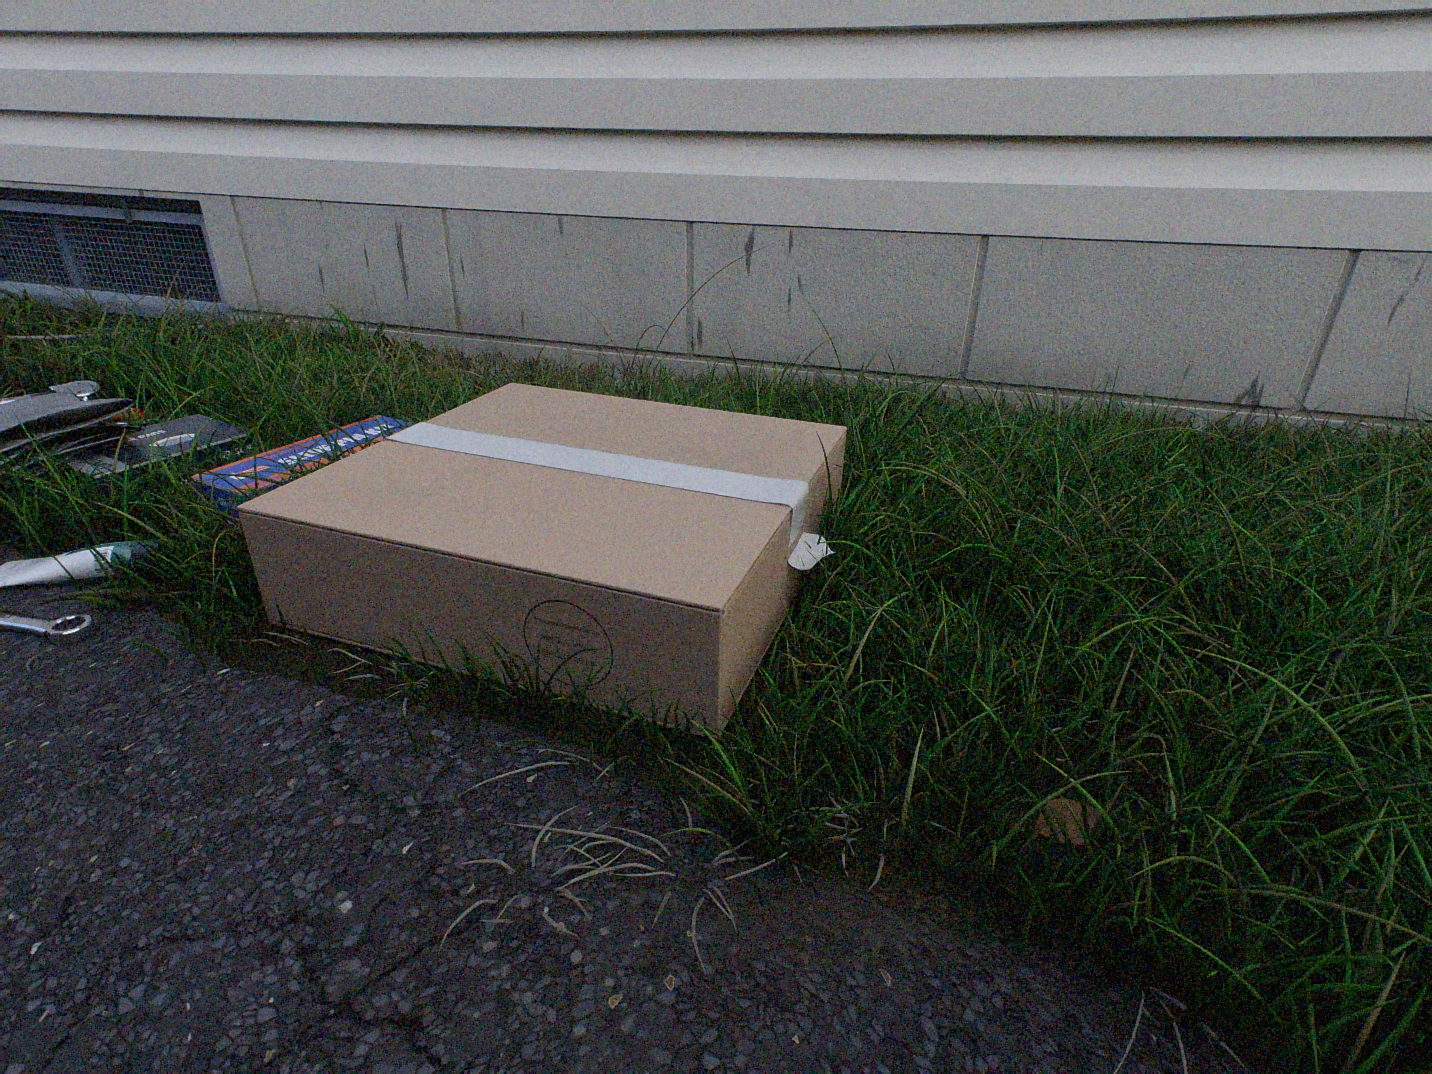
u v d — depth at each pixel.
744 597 0.510
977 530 0.629
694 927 0.380
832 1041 0.345
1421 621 0.540
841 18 0.989
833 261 1.114
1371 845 0.414
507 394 0.831
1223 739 0.479
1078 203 0.997
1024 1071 0.336
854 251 1.100
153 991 0.361
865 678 0.543
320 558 0.569
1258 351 1.010
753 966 0.374
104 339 1.205
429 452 0.679
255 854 0.428
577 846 0.434
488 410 0.783
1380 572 0.572
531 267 1.253
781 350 1.190
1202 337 1.021
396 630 0.574
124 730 0.513
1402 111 0.876
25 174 1.468
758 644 0.569
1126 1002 0.363
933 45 0.981
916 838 0.415
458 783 0.475
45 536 0.753
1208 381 1.040
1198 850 0.388
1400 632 0.529
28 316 1.411
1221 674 0.559
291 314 1.428
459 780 0.477
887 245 1.084
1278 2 0.868
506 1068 0.333
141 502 0.669
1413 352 0.965
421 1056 0.337
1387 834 0.386
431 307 1.337
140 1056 0.337
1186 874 0.389
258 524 0.577
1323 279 0.960
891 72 0.999
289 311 1.376
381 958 0.375
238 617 0.636
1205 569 0.638
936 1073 0.334
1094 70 0.939
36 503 0.709
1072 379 1.087
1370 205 0.917
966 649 0.532
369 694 0.552
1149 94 0.932
